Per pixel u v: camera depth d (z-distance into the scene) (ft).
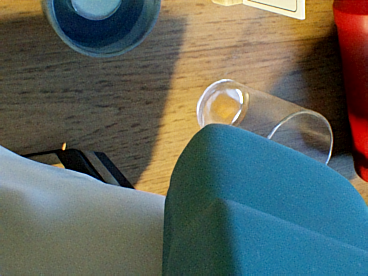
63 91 1.346
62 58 1.316
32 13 1.245
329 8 1.634
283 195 0.212
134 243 0.258
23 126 1.329
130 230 0.263
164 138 1.527
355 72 1.577
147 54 1.416
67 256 0.251
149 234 0.263
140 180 1.539
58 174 0.301
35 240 0.255
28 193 0.268
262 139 0.254
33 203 0.265
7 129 1.313
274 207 0.202
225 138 0.234
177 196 0.210
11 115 1.306
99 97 1.396
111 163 1.360
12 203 0.263
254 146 0.240
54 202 0.271
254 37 1.547
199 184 0.202
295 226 0.171
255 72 1.591
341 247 0.172
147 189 1.560
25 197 0.266
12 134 1.323
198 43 1.473
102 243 0.257
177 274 0.164
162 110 1.494
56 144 1.386
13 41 1.247
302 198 0.217
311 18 1.616
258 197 0.203
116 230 0.262
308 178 0.237
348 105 1.699
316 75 1.701
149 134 1.501
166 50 1.437
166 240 0.206
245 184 0.206
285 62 1.628
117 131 1.453
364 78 1.561
